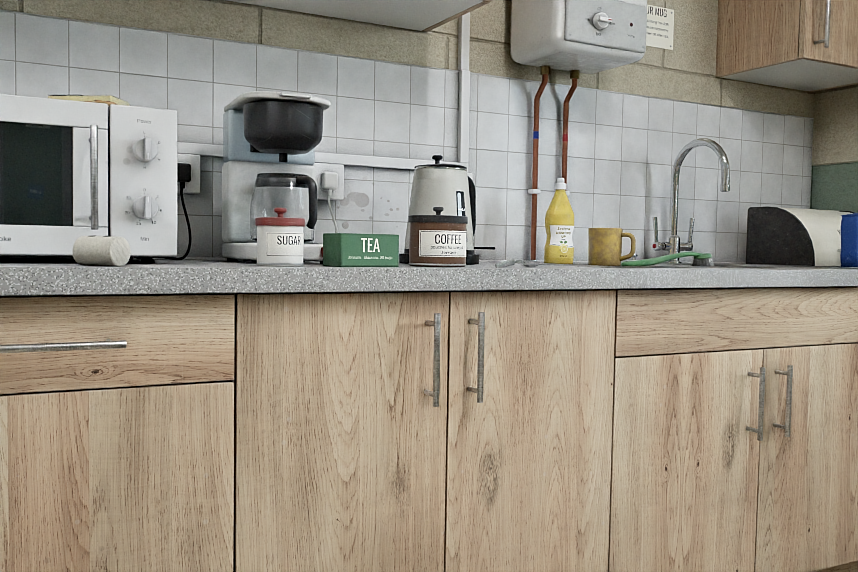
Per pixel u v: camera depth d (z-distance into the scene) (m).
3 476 1.201
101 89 1.765
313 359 1.417
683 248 2.469
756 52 2.477
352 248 1.471
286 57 1.952
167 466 1.311
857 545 2.156
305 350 1.409
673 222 2.450
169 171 1.438
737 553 1.942
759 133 2.715
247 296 1.356
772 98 2.748
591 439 1.715
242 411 1.363
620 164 2.447
